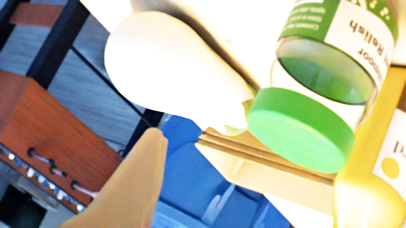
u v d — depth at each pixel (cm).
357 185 38.6
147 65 48.6
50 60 265.7
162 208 206.9
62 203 366.4
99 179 293.3
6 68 577.2
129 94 50.7
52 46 265.4
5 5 314.8
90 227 5.6
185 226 203.5
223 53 55.1
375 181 38.3
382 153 38.8
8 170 797.0
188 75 50.4
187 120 225.5
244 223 209.1
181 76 50.0
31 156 261.5
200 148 66.4
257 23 47.1
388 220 39.0
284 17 44.2
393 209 38.9
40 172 266.7
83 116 578.9
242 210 209.4
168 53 49.1
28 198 805.0
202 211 206.4
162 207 207.1
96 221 5.7
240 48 52.4
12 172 791.7
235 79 54.9
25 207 803.5
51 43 266.9
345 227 39.1
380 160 38.7
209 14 49.9
